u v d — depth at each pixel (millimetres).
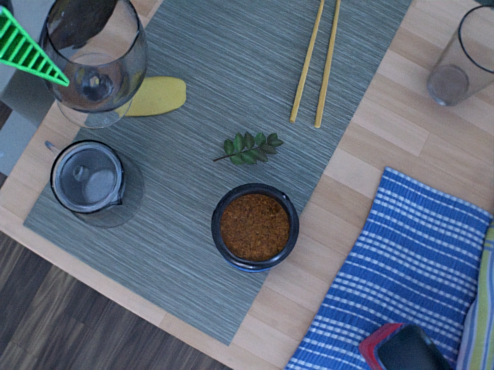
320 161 707
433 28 747
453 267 679
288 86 727
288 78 729
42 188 701
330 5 751
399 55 738
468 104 725
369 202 698
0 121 1656
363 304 670
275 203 569
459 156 710
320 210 696
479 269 664
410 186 699
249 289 675
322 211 696
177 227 690
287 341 664
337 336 662
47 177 704
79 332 1532
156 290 675
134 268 680
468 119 721
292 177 703
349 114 720
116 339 1529
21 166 707
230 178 703
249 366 658
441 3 755
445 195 696
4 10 285
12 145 1628
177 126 716
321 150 710
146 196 698
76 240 687
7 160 1619
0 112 1662
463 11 753
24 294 1552
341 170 706
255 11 749
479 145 713
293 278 679
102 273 679
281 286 677
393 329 562
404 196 697
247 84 728
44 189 699
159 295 674
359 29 744
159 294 674
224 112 720
